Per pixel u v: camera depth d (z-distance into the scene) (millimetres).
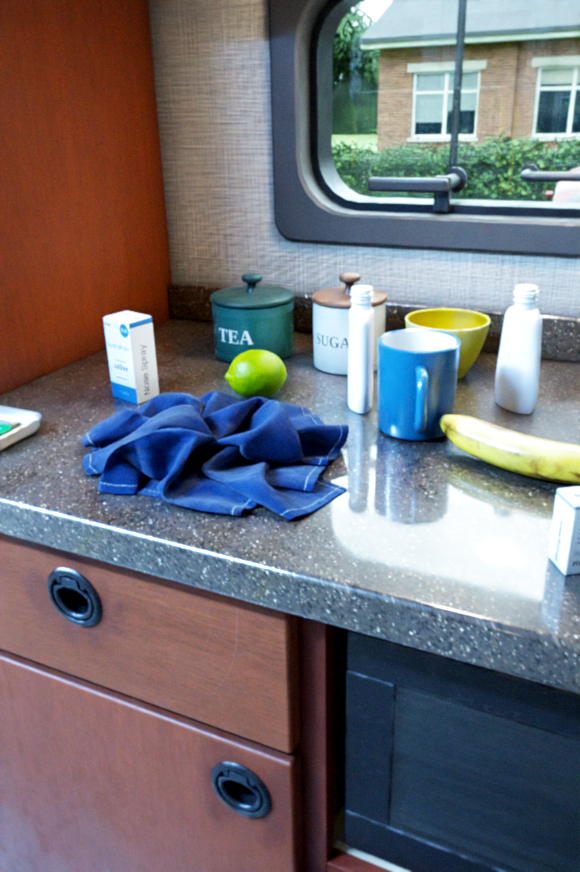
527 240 950
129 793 797
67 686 773
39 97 906
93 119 995
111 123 1028
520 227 948
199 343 1092
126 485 671
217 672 664
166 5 1052
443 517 620
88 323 1049
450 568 552
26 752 858
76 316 1024
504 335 809
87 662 743
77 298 1020
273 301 970
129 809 808
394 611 524
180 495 659
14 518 671
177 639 671
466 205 1004
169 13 1054
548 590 524
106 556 635
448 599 518
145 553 613
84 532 636
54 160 943
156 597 662
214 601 632
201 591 634
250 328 974
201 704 690
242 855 749
